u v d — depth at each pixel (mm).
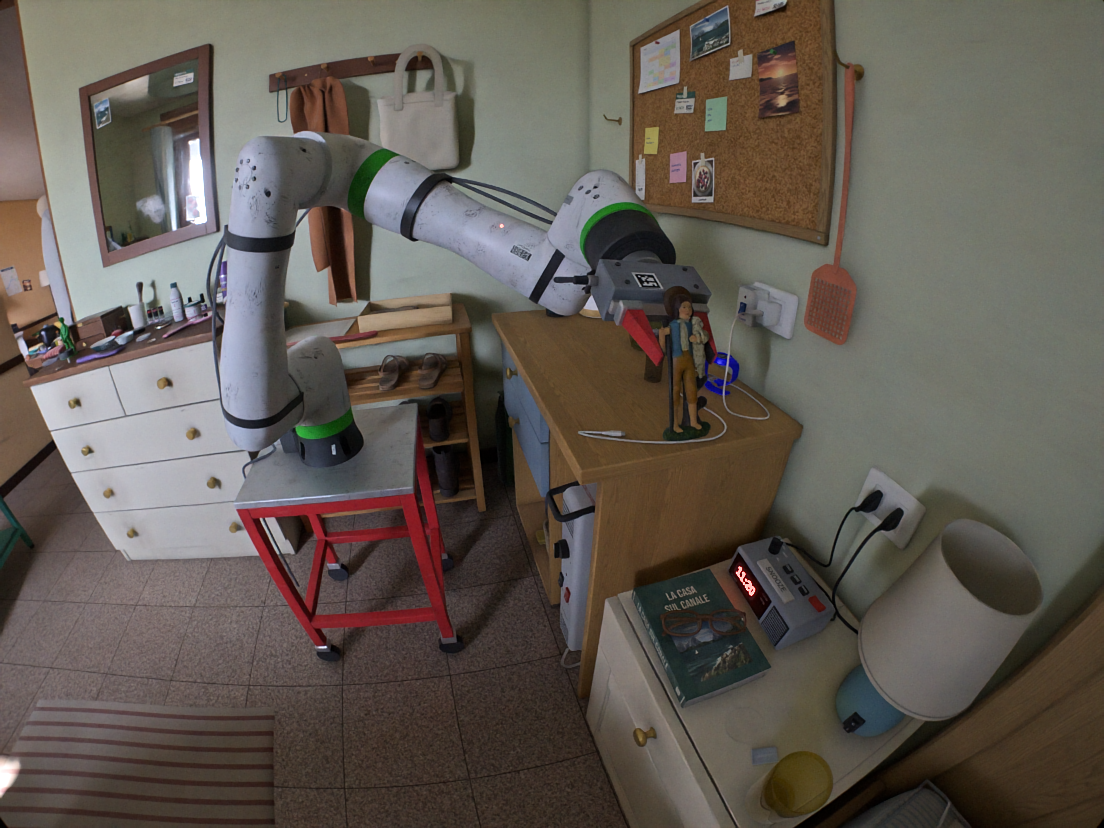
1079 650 170
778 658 499
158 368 900
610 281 415
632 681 544
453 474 1539
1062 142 176
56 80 595
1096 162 152
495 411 1804
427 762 764
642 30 870
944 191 334
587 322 1173
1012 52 183
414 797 675
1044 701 190
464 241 600
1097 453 198
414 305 1443
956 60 244
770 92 553
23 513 1173
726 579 648
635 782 579
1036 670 208
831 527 623
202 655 890
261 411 586
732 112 665
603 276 430
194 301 1100
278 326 557
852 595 567
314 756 719
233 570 1224
